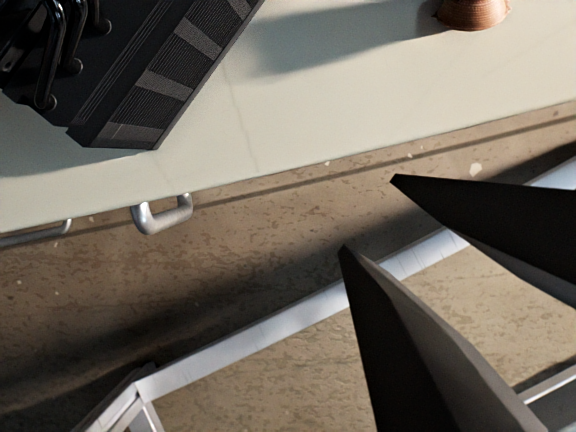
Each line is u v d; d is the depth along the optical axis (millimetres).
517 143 1173
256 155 387
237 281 1207
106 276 1243
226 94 396
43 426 1214
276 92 392
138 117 328
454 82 377
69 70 273
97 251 1253
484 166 1175
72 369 1224
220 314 1202
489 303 1137
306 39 394
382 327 84
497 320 1130
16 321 1254
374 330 84
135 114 324
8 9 276
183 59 334
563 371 1006
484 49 378
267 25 399
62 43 255
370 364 81
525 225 75
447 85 378
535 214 75
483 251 88
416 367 75
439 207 89
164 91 339
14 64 286
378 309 86
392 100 381
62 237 1267
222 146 391
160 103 348
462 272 1152
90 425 885
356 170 1208
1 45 273
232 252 1217
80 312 1239
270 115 390
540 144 1167
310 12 396
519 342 1118
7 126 413
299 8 397
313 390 1156
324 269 1188
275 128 388
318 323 1174
